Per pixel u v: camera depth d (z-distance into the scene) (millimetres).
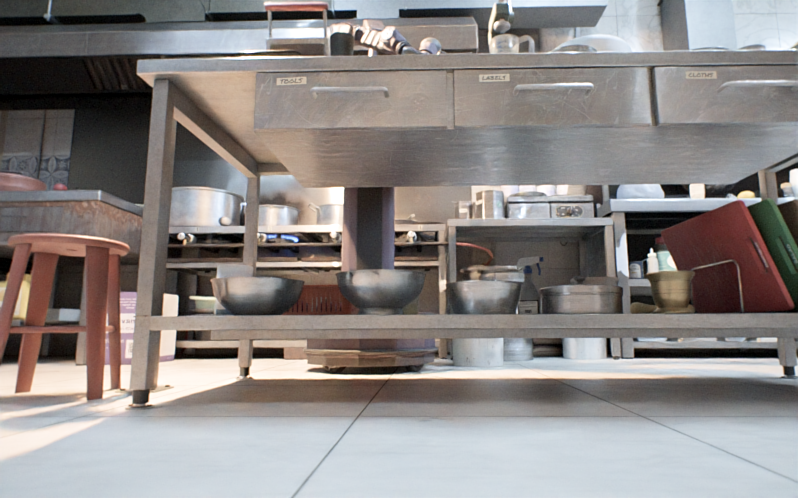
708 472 671
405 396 1416
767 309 1344
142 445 839
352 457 754
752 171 1650
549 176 1700
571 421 1034
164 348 2907
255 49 3128
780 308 1294
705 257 1535
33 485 628
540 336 1561
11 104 3944
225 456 764
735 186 3702
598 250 3398
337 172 1646
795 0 3925
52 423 1040
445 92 1286
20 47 3167
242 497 579
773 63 1277
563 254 3675
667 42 3784
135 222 3119
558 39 3922
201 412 1164
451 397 1392
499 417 1082
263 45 3130
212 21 3575
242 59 1311
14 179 2912
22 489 613
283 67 1305
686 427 970
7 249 2928
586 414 1116
